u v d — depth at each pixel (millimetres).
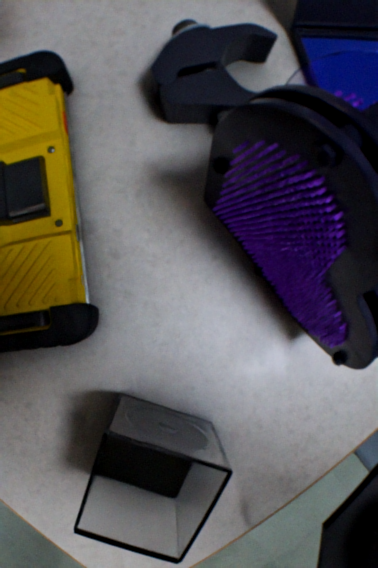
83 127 174
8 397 258
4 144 163
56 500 285
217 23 124
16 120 156
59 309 195
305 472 233
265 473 240
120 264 207
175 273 202
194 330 214
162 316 214
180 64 125
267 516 253
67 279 190
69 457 267
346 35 100
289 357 206
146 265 204
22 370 247
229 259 192
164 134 168
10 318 203
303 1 89
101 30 140
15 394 256
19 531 1304
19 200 170
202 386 226
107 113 168
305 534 1065
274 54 126
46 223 185
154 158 176
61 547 306
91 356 234
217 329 210
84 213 198
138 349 226
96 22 137
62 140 163
